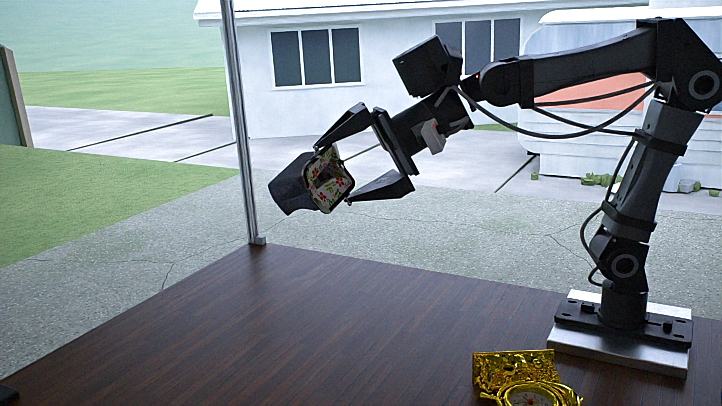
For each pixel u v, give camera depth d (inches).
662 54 30.84
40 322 119.76
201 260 145.14
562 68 32.05
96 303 126.34
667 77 31.10
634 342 35.46
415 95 33.69
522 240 146.97
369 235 155.14
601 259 35.28
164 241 158.44
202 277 48.67
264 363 36.48
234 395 33.63
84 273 141.38
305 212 174.90
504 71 32.46
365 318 41.03
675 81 31.39
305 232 159.49
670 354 34.15
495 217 163.10
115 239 161.69
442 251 143.00
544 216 161.97
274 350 37.80
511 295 43.14
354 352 37.12
